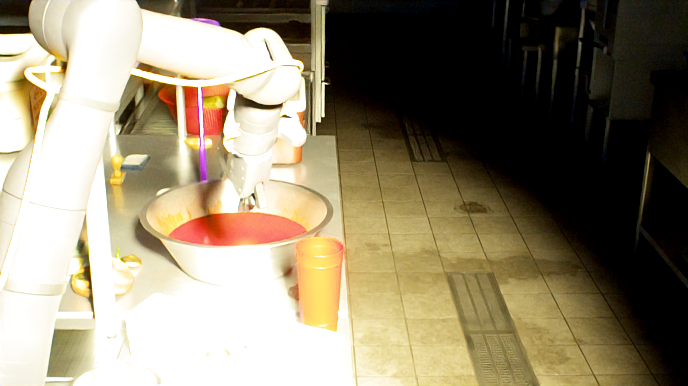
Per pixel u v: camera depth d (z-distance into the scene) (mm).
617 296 3786
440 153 5467
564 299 3755
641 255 4036
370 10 9587
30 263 1001
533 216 4575
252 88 1228
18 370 1022
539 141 5710
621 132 5902
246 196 1479
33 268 1004
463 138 5741
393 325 3537
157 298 1716
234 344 1717
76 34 960
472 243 4261
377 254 4134
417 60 7721
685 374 3242
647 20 4958
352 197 4780
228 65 1167
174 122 3448
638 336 3483
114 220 2258
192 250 1855
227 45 1158
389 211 4609
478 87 6915
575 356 3342
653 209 4683
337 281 1681
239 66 1184
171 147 2787
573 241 4296
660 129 3701
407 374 3216
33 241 996
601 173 5174
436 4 9588
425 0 9569
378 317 3593
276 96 1253
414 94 6709
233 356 1514
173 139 2860
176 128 3139
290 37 4965
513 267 4028
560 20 6265
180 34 1117
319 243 1723
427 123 6034
